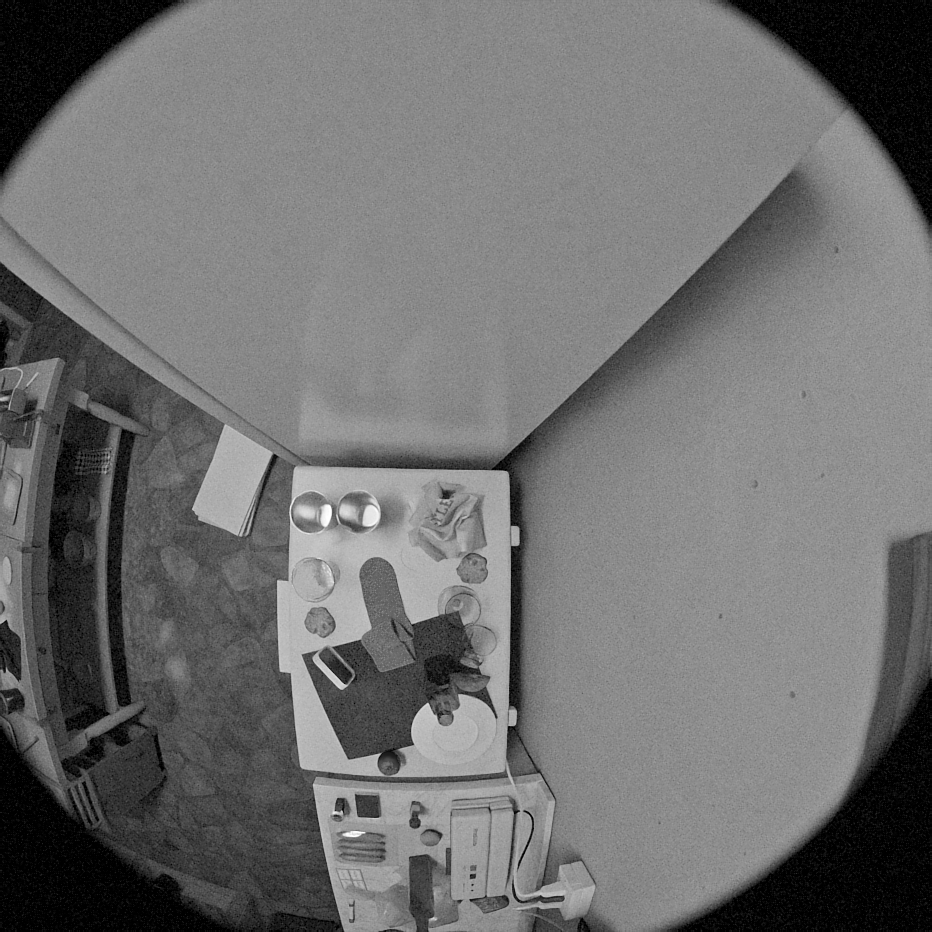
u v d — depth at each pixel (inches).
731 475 12.30
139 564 57.65
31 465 30.69
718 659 11.37
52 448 36.41
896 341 4.82
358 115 4.87
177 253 7.65
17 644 23.36
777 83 2.63
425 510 32.07
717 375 13.07
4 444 29.79
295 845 45.58
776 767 6.49
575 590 27.27
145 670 52.13
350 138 5.37
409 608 31.15
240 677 55.23
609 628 21.23
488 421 23.91
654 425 18.13
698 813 8.90
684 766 11.11
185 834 41.13
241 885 38.49
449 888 21.94
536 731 31.89
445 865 23.02
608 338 13.09
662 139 4.86
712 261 12.36
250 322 11.74
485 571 32.17
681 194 6.13
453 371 16.52
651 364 18.22
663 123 4.49
